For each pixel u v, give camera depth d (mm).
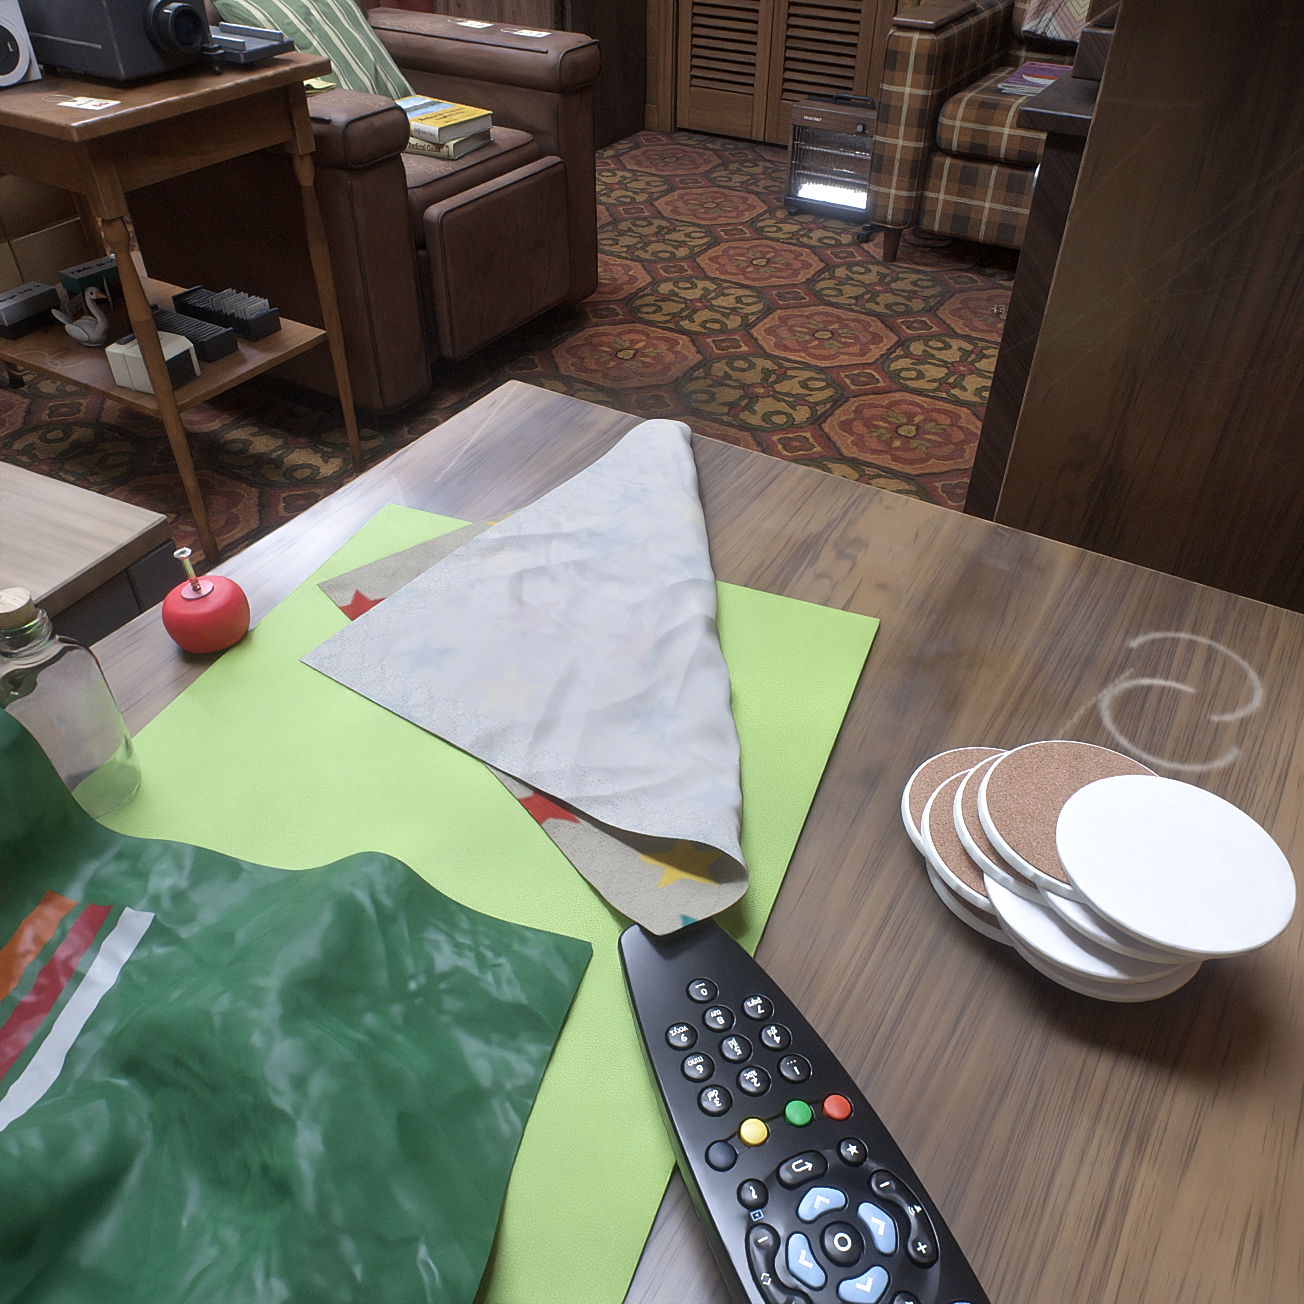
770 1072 338
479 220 2131
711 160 3709
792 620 552
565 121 2324
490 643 533
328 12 2209
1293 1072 369
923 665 530
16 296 1912
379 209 1950
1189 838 376
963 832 401
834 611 558
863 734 493
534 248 2312
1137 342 595
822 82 3605
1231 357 574
